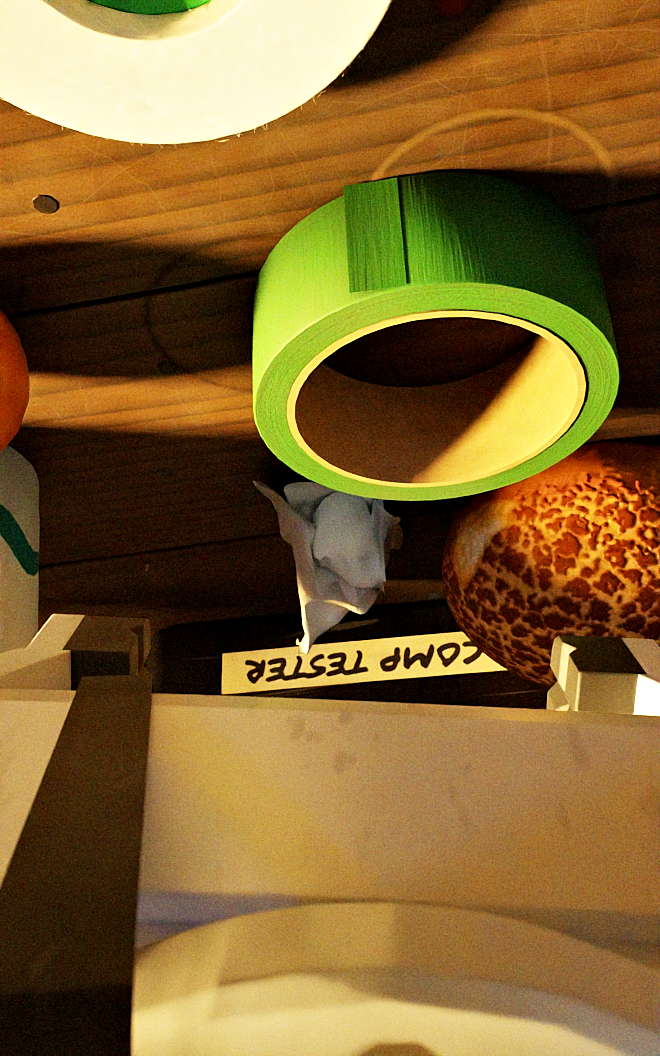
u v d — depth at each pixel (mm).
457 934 58
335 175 262
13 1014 51
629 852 91
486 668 451
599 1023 54
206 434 356
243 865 86
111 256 283
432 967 55
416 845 90
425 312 252
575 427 297
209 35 212
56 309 303
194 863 86
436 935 57
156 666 476
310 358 266
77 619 162
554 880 86
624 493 345
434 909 59
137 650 157
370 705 116
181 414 346
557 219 268
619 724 113
